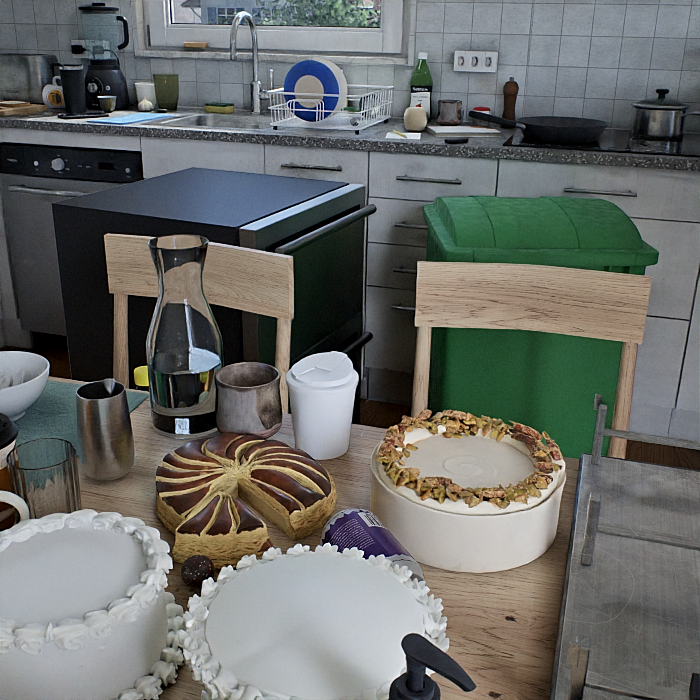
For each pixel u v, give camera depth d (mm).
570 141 2522
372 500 900
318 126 2696
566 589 776
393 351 2810
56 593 671
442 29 2958
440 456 921
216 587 665
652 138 2654
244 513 851
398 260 2692
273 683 564
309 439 1030
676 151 2398
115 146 2859
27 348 3365
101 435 954
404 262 2688
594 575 791
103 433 954
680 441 956
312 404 1005
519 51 2907
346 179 2650
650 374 2574
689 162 2305
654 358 2553
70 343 2146
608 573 794
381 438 1097
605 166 2403
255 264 1572
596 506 781
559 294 1505
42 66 3235
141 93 3227
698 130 2825
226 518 843
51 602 660
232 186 2248
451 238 2012
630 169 2385
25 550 723
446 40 2967
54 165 2935
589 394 2074
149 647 681
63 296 2102
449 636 748
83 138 2885
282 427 1122
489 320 1544
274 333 1963
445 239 2003
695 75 2770
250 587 661
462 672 460
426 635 618
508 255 1903
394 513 852
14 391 1069
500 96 2978
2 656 625
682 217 2388
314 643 602
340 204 2177
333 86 2715
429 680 491
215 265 1622
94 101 3184
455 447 941
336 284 2239
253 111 3129
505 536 821
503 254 1902
